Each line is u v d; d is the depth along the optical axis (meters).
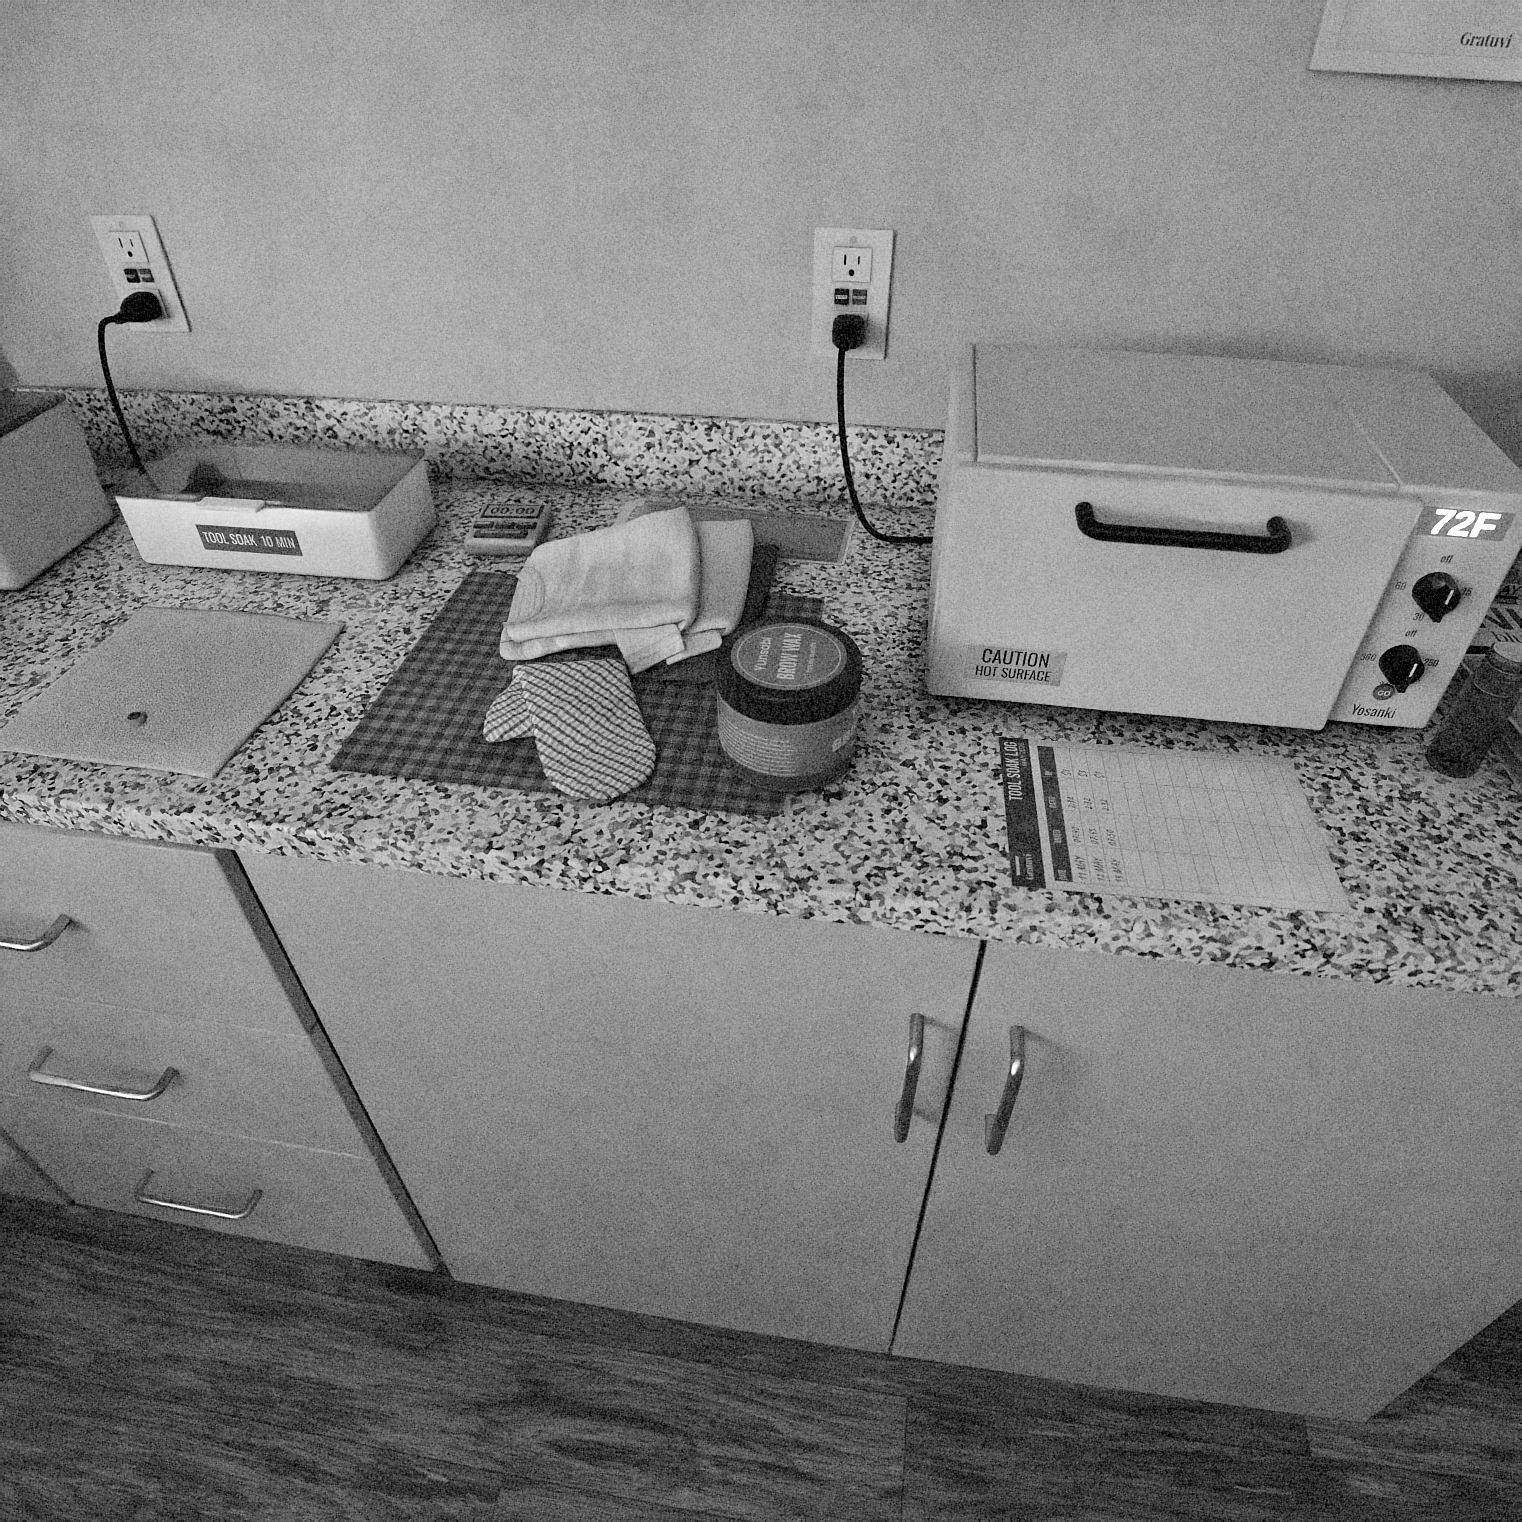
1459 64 0.716
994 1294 0.999
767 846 0.661
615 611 0.809
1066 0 0.744
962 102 0.799
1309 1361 0.997
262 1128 1.016
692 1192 0.952
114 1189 1.207
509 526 0.954
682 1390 1.211
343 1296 1.293
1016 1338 1.063
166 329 1.028
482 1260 1.153
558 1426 1.181
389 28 0.825
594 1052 0.816
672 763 0.721
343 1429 1.176
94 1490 1.122
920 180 0.841
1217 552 0.649
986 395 0.725
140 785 0.709
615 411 1.011
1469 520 0.623
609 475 1.049
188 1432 1.170
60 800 0.698
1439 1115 0.700
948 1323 1.064
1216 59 0.753
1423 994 0.622
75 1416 1.180
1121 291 0.872
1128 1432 1.170
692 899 0.656
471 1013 0.807
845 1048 0.756
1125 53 0.760
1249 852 0.653
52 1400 1.193
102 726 0.758
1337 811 0.683
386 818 0.683
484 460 1.060
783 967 0.704
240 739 0.744
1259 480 0.630
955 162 0.828
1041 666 0.726
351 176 0.907
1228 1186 0.802
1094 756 0.727
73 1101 1.054
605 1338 1.256
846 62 0.793
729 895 0.647
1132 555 0.660
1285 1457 1.146
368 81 0.853
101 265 0.997
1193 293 0.863
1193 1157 0.782
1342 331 0.863
